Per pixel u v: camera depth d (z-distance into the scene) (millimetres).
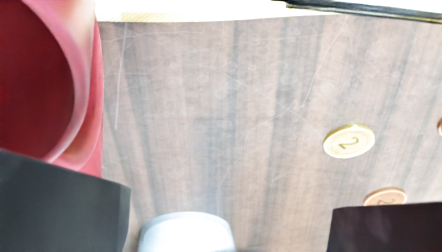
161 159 326
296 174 345
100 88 208
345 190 362
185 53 267
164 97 288
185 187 348
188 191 351
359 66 280
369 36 265
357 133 316
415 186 365
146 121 301
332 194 365
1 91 165
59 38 113
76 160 180
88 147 190
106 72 272
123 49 262
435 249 91
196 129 308
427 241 94
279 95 292
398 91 295
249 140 318
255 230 392
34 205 92
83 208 113
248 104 296
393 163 344
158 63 270
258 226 388
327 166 341
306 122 309
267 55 271
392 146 331
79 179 109
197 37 260
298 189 357
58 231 102
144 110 294
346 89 292
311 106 300
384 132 320
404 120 314
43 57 162
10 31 176
